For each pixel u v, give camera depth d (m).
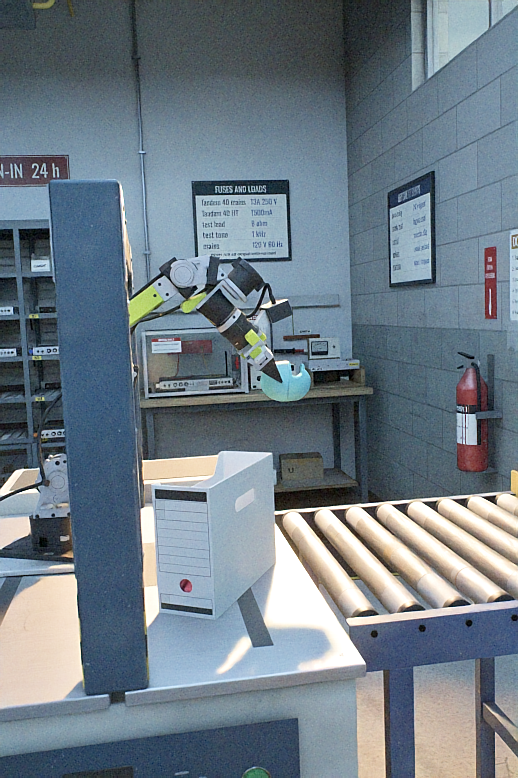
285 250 4.936
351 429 5.152
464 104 3.176
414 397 3.966
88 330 0.849
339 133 4.928
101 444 0.865
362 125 4.582
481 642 1.117
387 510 1.659
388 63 4.066
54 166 4.650
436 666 2.674
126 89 4.678
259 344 1.373
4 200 4.626
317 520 1.651
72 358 0.849
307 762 0.964
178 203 4.802
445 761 2.119
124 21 4.634
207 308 1.387
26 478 1.898
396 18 3.908
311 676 0.938
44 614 1.148
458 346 3.377
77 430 0.858
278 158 4.879
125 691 0.903
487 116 2.978
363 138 4.578
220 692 0.920
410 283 3.880
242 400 4.242
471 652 1.116
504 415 2.981
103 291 0.847
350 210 4.941
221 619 1.102
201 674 0.937
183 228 4.824
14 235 4.070
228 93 4.783
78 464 0.863
